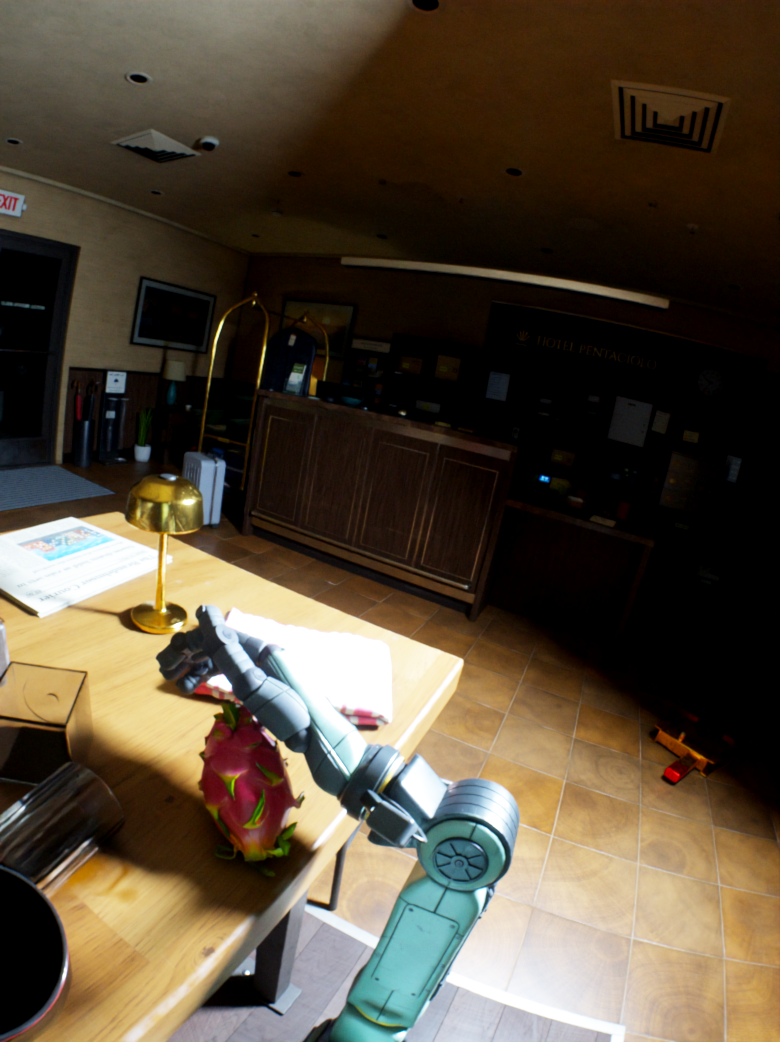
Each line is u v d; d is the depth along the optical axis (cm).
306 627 72.1
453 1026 76.0
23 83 178.7
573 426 474.5
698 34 102.7
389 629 272.3
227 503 444.5
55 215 366.9
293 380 345.8
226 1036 66.0
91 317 442.8
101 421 485.1
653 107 155.1
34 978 17.0
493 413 508.3
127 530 93.1
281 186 354.4
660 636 321.7
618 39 121.8
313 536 339.2
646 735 203.5
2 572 63.2
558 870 126.6
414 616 294.2
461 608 311.1
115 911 25.0
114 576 71.8
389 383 518.1
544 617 315.1
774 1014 64.7
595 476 429.1
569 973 90.4
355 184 331.5
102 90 200.5
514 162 248.3
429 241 446.2
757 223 217.6
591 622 301.7
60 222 374.4
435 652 71.9
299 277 588.9
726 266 296.9
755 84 113.6
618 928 104.0
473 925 32.5
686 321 412.6
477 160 256.9
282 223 460.9
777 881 113.1
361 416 318.5
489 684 233.0
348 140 259.3
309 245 537.9
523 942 100.7
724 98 129.9
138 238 458.6
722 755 177.2
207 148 273.1
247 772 33.4
